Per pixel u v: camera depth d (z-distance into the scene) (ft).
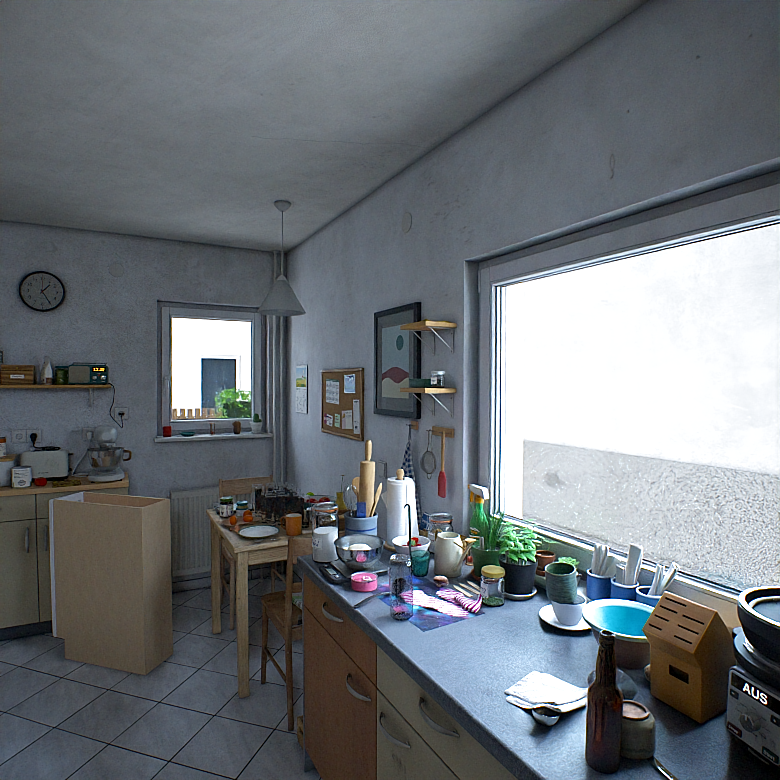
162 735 6.929
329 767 5.564
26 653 8.941
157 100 5.810
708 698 3.108
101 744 6.696
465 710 3.309
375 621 4.576
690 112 3.910
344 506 9.306
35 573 9.444
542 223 5.323
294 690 8.071
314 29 4.633
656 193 4.184
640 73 4.286
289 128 6.525
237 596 7.831
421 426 7.421
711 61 3.751
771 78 3.392
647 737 2.806
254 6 4.323
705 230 3.999
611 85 4.547
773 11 3.358
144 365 11.479
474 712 3.281
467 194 6.445
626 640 3.622
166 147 7.022
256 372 12.993
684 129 3.958
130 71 5.232
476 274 6.617
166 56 4.997
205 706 7.612
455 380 6.689
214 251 12.195
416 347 7.386
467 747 3.364
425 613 4.735
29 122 6.225
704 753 2.850
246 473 12.636
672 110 4.041
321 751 5.777
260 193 8.827
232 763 6.436
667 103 4.077
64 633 8.827
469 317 6.569
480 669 3.792
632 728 2.820
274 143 6.944
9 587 9.237
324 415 10.664
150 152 7.169
